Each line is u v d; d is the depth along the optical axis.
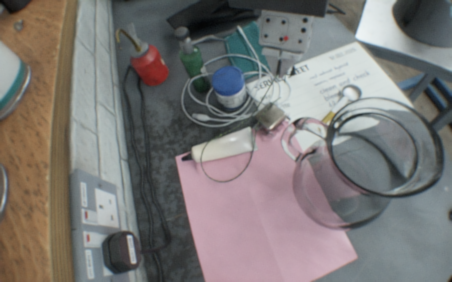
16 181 0.130
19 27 0.213
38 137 0.142
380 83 0.482
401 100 0.456
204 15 0.611
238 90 0.464
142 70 0.546
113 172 0.441
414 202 0.371
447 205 0.354
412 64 0.604
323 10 0.252
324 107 0.482
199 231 0.422
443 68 0.551
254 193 0.432
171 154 0.503
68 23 0.210
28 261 0.106
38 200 0.121
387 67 1.556
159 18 0.722
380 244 0.356
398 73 1.519
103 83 0.535
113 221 0.309
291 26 0.353
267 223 0.406
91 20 0.583
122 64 0.660
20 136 0.146
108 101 0.529
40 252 0.107
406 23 0.616
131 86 0.614
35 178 0.128
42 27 0.205
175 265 0.404
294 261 0.372
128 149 0.529
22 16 0.230
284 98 0.510
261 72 0.545
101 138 0.442
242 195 0.435
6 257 0.109
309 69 0.531
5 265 0.107
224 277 0.381
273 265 0.375
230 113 0.520
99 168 0.400
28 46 0.195
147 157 0.503
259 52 0.576
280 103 0.486
